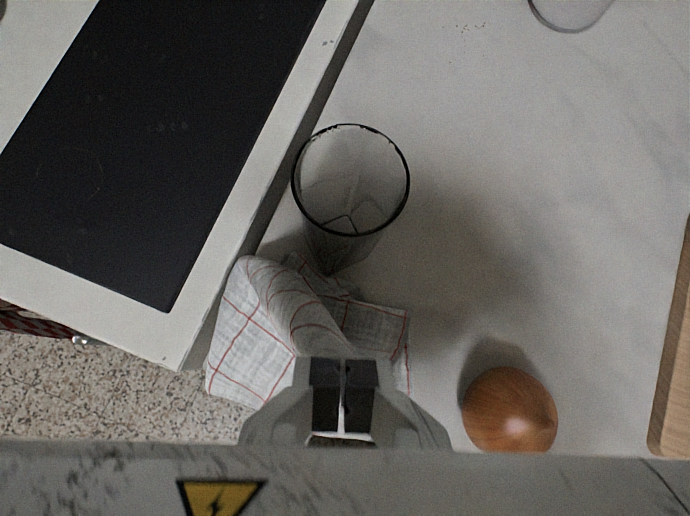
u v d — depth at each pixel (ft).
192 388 3.974
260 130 1.472
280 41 1.524
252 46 1.513
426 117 1.468
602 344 1.355
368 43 1.509
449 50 1.525
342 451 0.324
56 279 1.352
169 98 1.453
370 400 0.440
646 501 0.299
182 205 1.385
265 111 1.469
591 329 1.363
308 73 1.551
